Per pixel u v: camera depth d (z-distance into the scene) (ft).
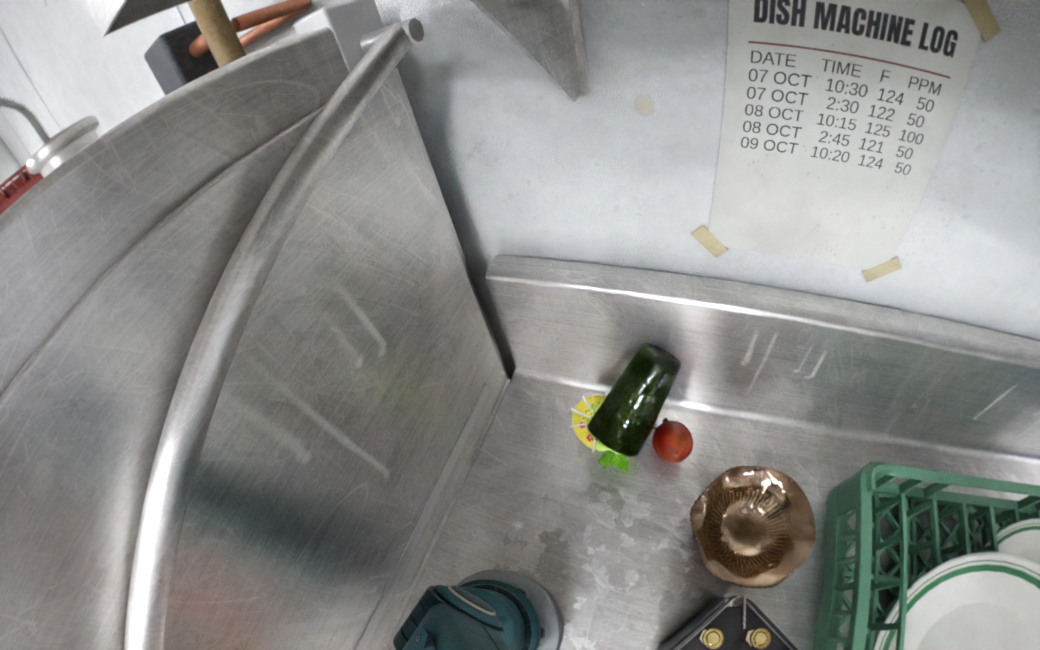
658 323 1.478
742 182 1.052
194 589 0.589
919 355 1.015
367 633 1.184
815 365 1.293
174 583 0.546
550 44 0.761
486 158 1.358
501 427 1.961
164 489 0.476
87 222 0.411
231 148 0.639
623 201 1.296
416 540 1.458
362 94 0.738
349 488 1.075
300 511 0.895
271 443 0.800
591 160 1.217
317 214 0.834
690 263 1.385
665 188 1.191
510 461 1.825
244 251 0.594
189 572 0.584
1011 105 0.446
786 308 1.205
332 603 1.019
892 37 0.538
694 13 0.741
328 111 0.692
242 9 1.055
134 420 0.495
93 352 0.421
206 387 0.544
